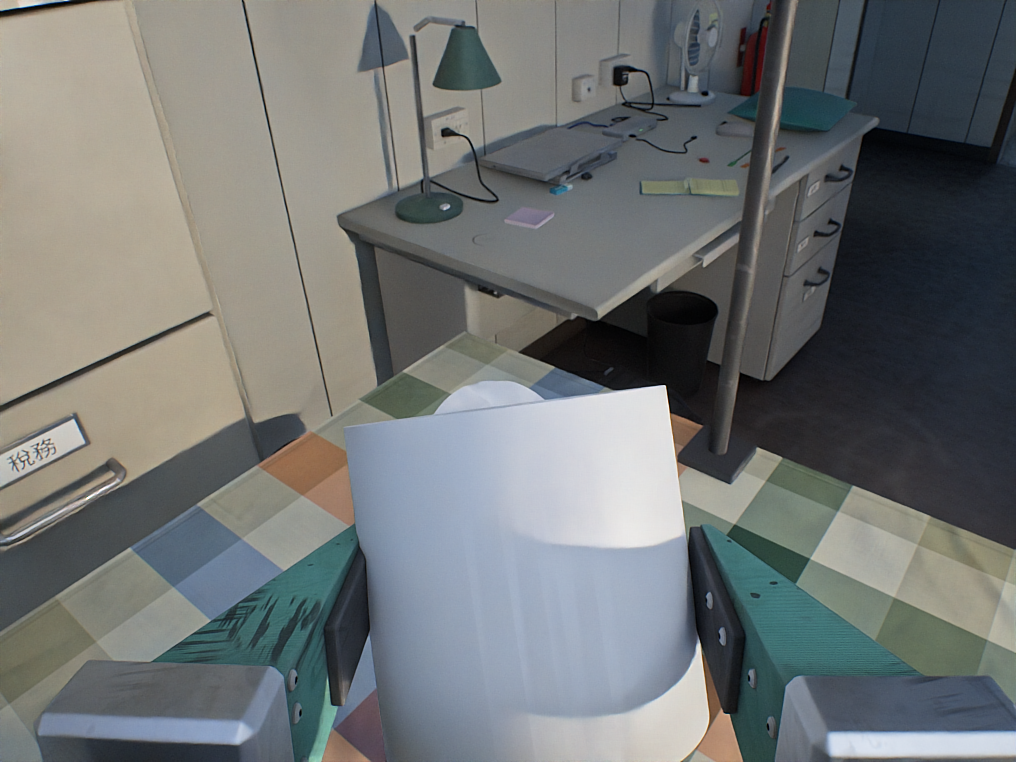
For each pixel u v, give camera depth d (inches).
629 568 4.49
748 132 77.35
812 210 79.32
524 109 78.19
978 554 25.16
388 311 67.42
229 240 57.28
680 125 82.35
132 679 3.31
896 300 106.85
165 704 3.16
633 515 4.55
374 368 74.60
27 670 22.67
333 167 62.32
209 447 33.21
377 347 73.88
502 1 70.32
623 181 68.42
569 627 4.32
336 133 61.35
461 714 4.38
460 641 4.38
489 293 71.05
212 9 50.04
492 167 70.26
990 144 151.73
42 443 27.23
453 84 52.64
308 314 65.78
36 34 22.67
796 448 80.96
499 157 70.78
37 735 3.06
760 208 23.41
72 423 27.86
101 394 28.45
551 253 56.29
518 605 4.30
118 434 29.58
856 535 26.12
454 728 4.41
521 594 4.31
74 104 24.21
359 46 60.05
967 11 143.78
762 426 84.30
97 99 24.69
